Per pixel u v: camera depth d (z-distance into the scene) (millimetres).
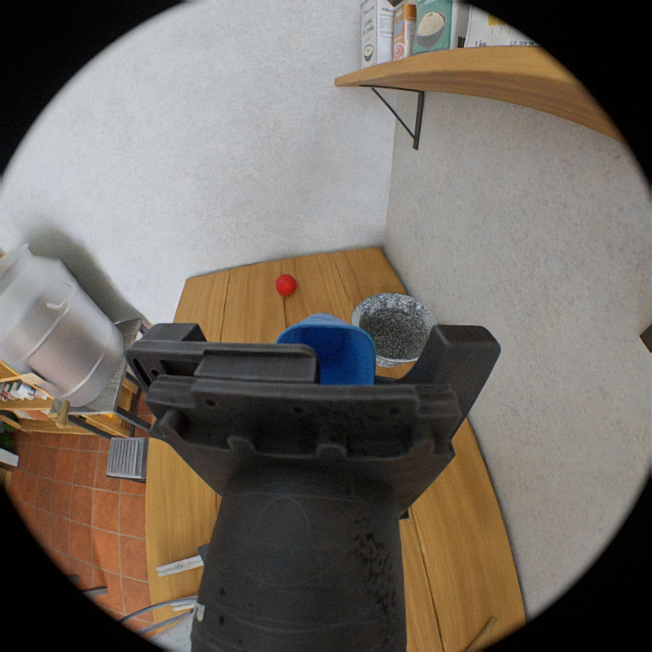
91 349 573
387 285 703
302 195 655
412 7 146
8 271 297
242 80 371
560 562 163
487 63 78
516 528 282
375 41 241
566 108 85
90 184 437
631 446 116
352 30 301
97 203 488
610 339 155
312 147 545
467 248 400
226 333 618
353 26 292
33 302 361
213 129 452
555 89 59
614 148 92
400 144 524
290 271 762
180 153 475
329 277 734
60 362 468
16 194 323
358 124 506
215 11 215
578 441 194
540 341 266
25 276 348
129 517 845
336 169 606
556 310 231
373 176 635
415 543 310
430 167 437
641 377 115
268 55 333
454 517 329
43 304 393
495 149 255
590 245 163
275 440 53
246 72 357
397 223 683
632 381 126
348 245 827
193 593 247
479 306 399
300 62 359
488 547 279
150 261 704
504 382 351
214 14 221
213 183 568
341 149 559
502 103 200
